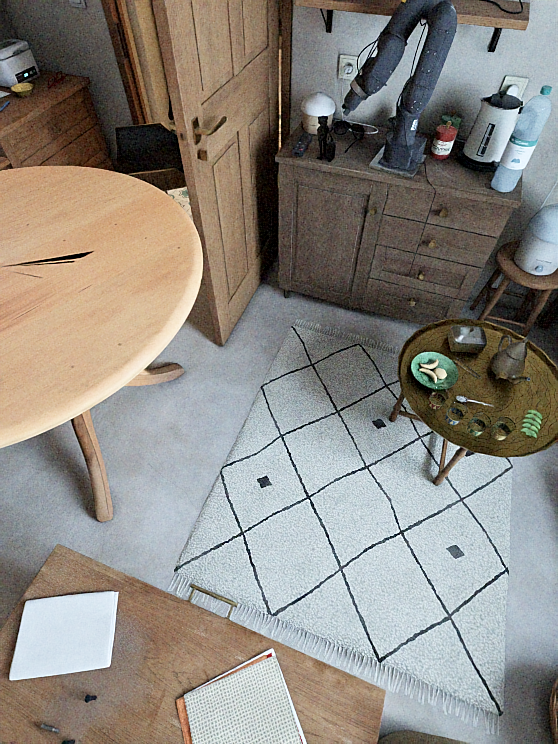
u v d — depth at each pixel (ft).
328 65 5.697
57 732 2.971
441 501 5.440
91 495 5.514
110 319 3.386
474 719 4.162
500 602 4.757
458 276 5.983
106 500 5.236
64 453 5.871
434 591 4.823
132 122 7.447
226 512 5.359
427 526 5.255
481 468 5.725
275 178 7.073
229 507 5.395
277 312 7.516
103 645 3.265
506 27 4.254
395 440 5.969
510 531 5.249
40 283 3.640
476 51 5.038
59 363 3.118
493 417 4.674
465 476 5.649
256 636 3.337
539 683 4.339
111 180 4.645
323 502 5.431
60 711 3.059
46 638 3.302
